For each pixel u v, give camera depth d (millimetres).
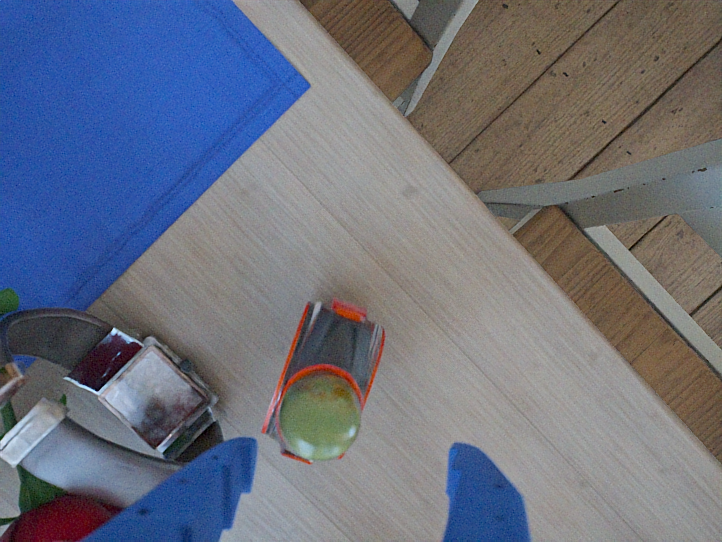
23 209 193
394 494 211
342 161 195
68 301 198
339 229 198
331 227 198
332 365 129
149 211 194
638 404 209
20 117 189
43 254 195
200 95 190
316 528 211
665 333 510
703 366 516
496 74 919
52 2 185
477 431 208
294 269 199
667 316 531
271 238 197
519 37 913
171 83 189
